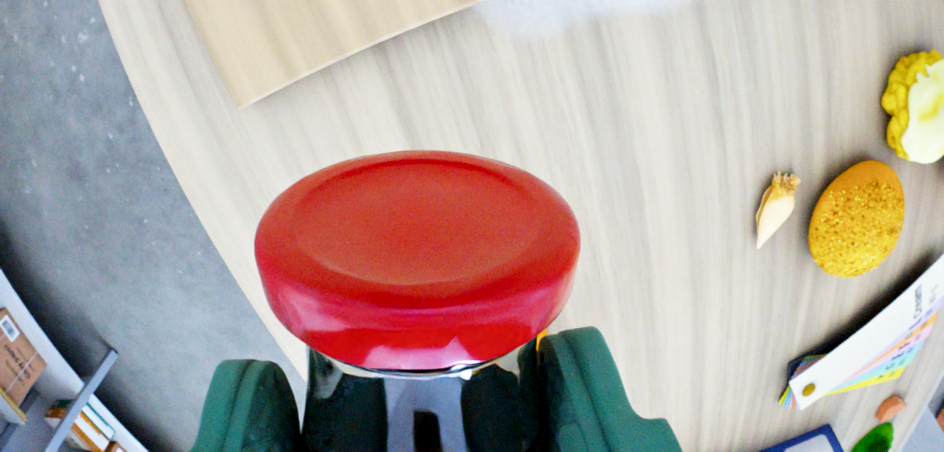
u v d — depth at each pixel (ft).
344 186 0.240
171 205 4.163
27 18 3.121
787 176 0.708
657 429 0.208
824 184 0.709
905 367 0.981
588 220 0.767
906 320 0.820
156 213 4.214
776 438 1.103
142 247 4.433
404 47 0.641
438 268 0.182
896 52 0.566
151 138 3.814
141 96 0.675
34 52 3.314
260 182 0.752
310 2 0.571
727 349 0.911
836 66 0.600
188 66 0.652
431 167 0.261
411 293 0.167
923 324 0.844
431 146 0.714
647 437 0.205
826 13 0.559
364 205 0.223
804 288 0.827
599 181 0.732
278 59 0.611
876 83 0.602
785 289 0.829
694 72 0.635
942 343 0.940
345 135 0.709
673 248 0.788
